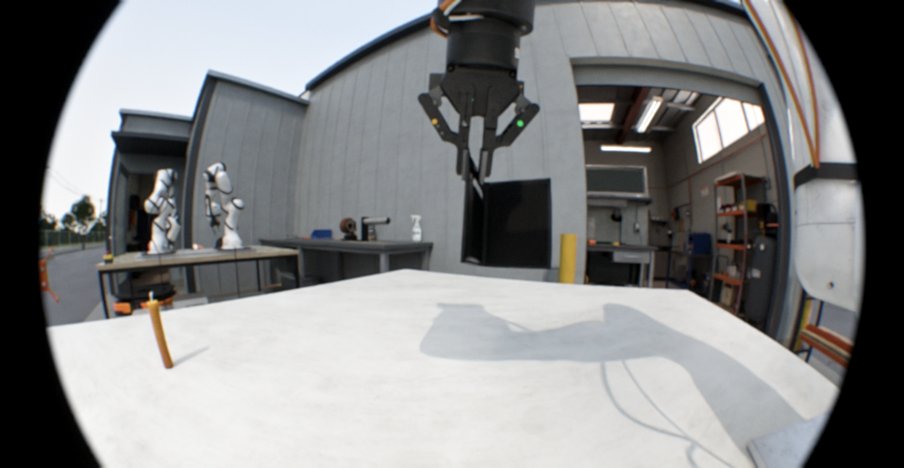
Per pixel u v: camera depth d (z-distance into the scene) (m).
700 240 2.601
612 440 0.152
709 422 0.115
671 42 1.073
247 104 2.422
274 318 0.441
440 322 0.509
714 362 0.210
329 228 3.041
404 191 2.426
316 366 0.291
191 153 1.828
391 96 2.476
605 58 1.457
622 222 2.682
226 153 2.319
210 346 0.260
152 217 3.538
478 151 2.045
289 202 3.411
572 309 0.576
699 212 3.113
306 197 3.320
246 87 2.315
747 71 0.673
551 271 1.823
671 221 4.545
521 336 0.431
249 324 0.384
